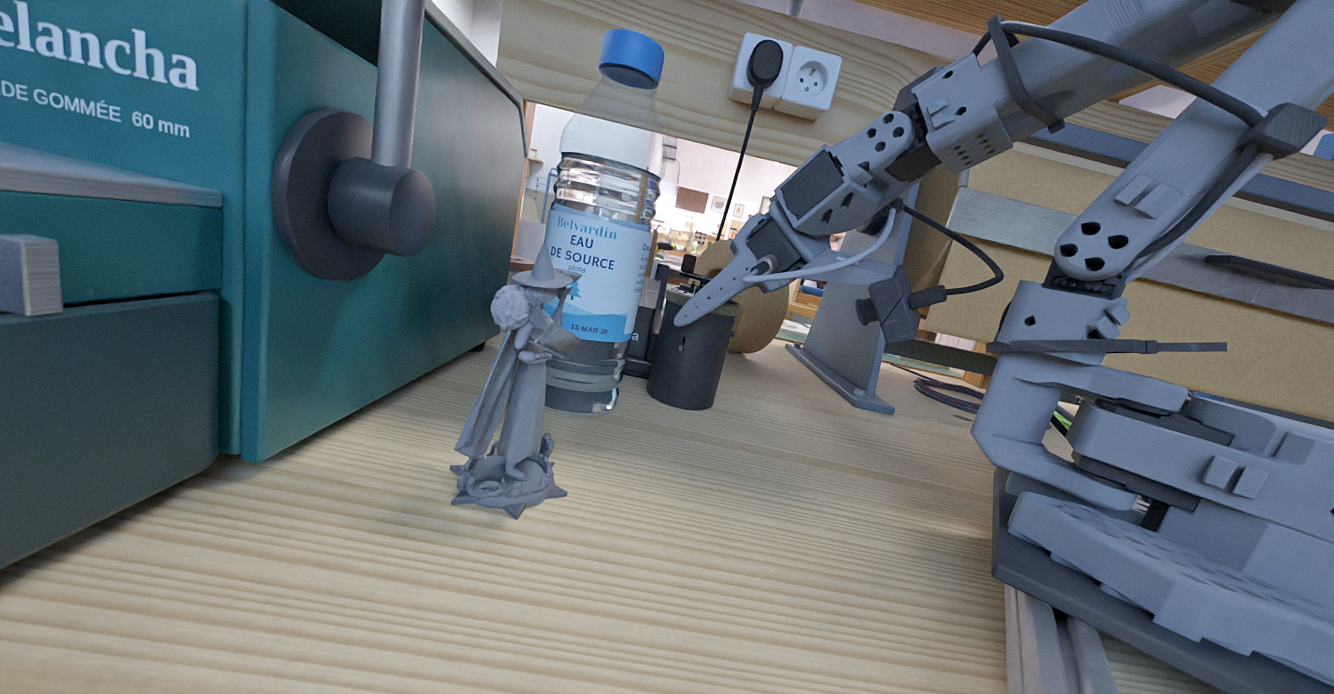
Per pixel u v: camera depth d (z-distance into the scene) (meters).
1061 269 0.183
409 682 0.104
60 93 0.127
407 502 0.163
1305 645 0.137
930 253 0.466
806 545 0.192
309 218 0.145
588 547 0.161
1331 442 0.145
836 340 0.562
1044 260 0.443
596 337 0.254
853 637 0.147
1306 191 0.543
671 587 0.151
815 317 0.650
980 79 0.204
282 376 0.154
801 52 0.565
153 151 0.131
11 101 0.127
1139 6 0.166
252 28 0.124
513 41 0.599
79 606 0.104
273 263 0.141
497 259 0.333
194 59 0.126
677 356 0.314
